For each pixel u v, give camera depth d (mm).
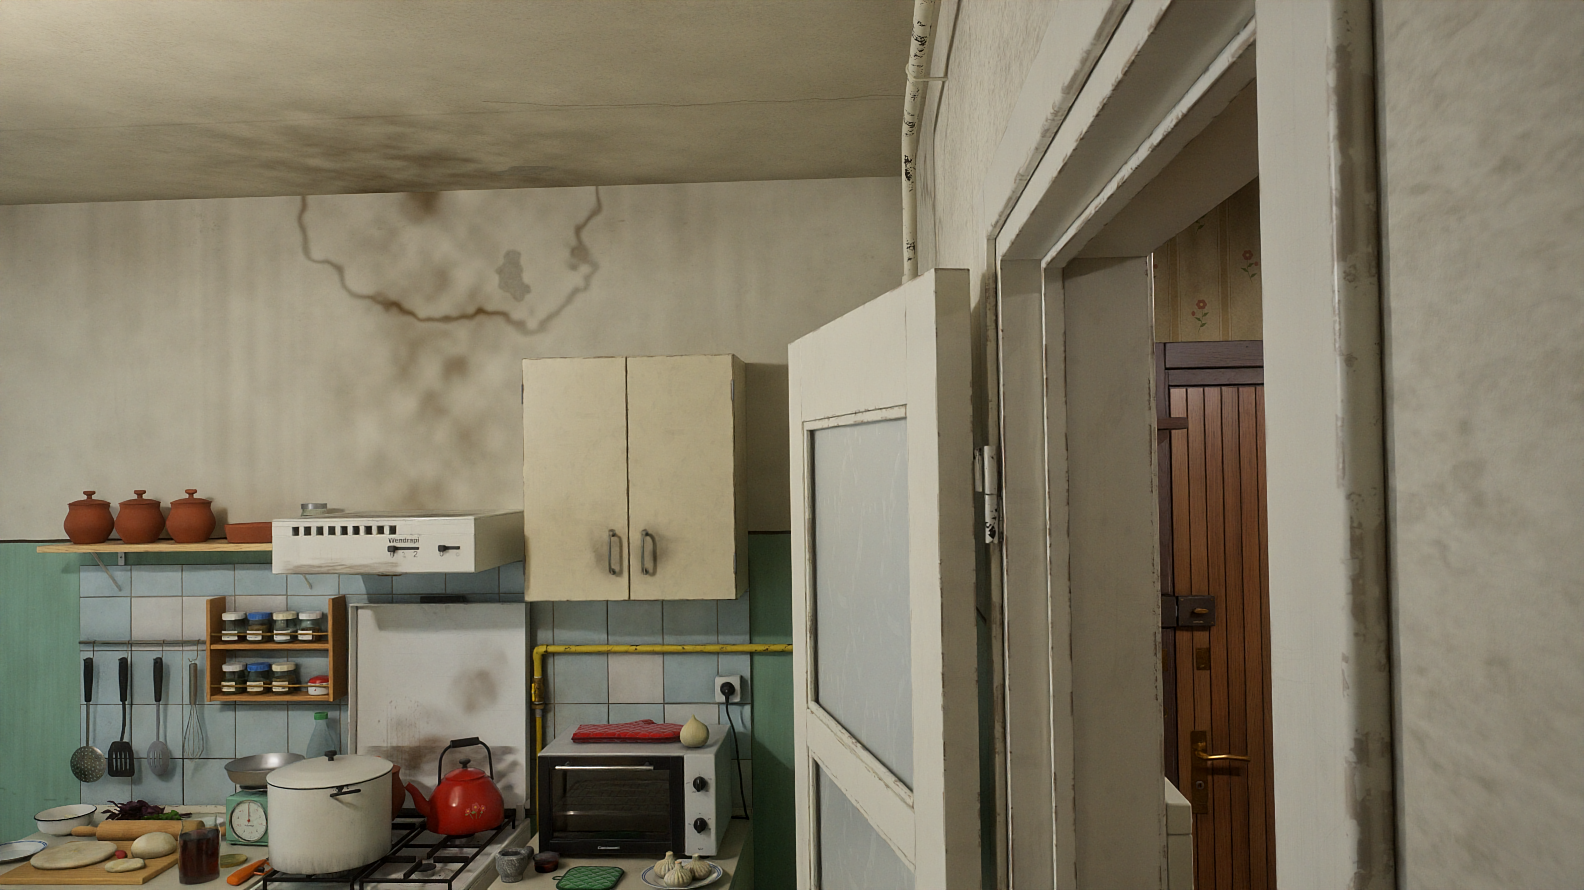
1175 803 1403
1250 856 3109
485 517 2878
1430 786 287
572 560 2944
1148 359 1188
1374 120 311
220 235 3338
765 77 2363
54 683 3345
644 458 2937
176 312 3343
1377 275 310
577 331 3262
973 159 1452
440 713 3239
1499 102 250
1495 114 252
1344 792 312
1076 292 1194
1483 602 260
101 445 3350
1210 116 661
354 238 3311
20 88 2358
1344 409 310
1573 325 225
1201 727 3124
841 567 1710
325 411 3307
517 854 2751
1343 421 310
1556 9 229
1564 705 231
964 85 1561
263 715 3290
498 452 3270
